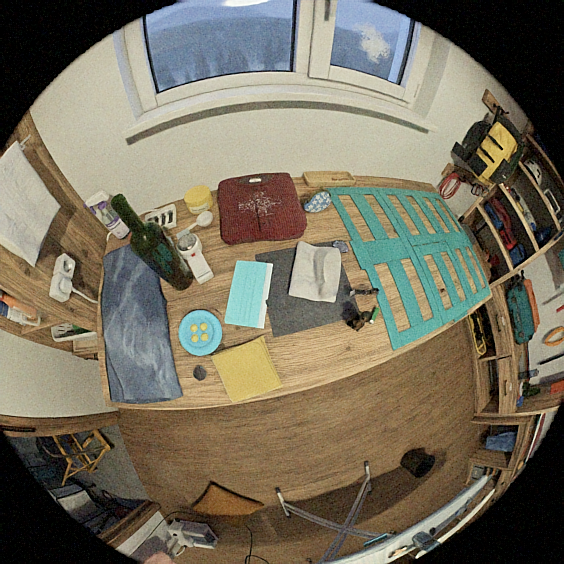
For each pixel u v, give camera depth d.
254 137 0.500
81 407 0.685
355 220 0.621
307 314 0.505
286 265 0.552
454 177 0.637
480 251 1.117
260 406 1.179
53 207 0.241
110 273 0.518
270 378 0.435
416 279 0.549
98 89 0.128
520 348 0.649
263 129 0.477
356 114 0.437
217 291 0.524
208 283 0.531
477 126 0.287
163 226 0.575
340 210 0.628
